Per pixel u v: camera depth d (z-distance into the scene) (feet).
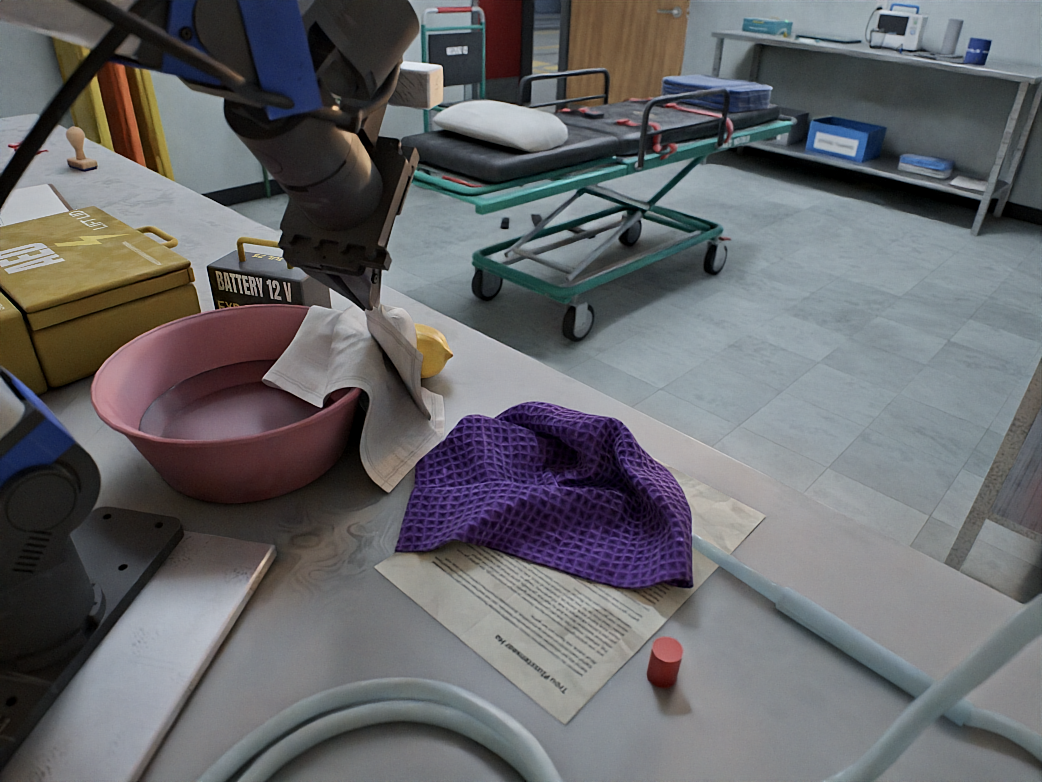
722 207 14.004
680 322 9.483
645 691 1.314
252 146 1.245
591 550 1.611
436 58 13.272
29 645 1.198
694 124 8.637
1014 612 1.495
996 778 1.171
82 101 9.829
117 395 1.723
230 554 1.521
